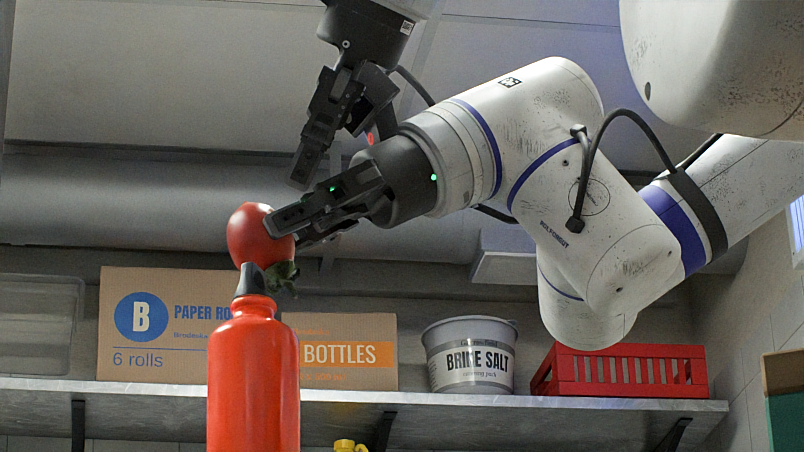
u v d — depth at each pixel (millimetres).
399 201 1600
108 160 3997
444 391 4118
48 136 4002
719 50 691
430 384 4190
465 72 3820
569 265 1619
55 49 3679
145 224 3954
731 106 709
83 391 3875
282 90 3861
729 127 731
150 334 3970
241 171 4022
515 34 3691
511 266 4108
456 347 4131
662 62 746
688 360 4263
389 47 1522
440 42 3710
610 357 4458
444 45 3721
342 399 3968
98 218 3934
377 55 1518
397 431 4145
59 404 3935
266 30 3647
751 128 730
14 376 4178
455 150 1619
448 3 3581
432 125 1628
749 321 4139
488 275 4143
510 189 1652
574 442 4256
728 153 1782
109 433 4107
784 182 1782
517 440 4228
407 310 4423
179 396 3909
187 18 3596
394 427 4120
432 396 4007
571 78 1693
